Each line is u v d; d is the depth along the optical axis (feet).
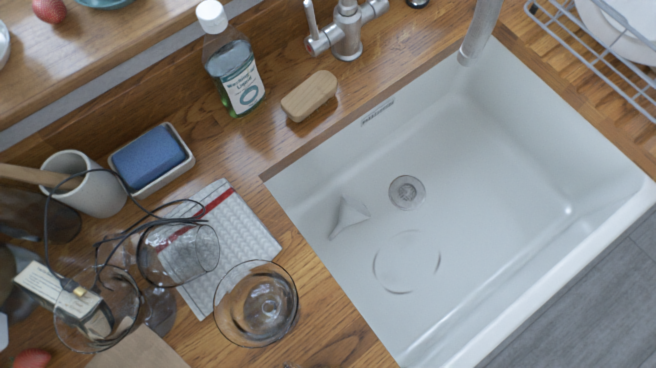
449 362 1.962
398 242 2.903
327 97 2.200
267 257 1.969
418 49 2.419
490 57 2.785
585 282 4.839
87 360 1.853
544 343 4.614
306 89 2.180
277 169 2.251
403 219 2.963
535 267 2.426
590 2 2.235
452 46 2.468
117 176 1.927
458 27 2.470
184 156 2.116
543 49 2.407
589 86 2.336
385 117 2.778
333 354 1.849
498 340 1.990
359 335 1.875
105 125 2.045
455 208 2.984
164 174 2.112
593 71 2.350
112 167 2.074
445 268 2.831
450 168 3.092
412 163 3.111
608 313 4.716
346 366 1.831
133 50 1.794
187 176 2.157
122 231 2.042
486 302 2.544
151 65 2.010
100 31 1.784
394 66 2.379
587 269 4.891
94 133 2.040
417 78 2.605
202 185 2.139
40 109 1.732
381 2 2.228
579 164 2.683
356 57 2.384
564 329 4.662
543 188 3.015
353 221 2.784
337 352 1.851
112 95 1.953
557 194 2.984
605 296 4.781
